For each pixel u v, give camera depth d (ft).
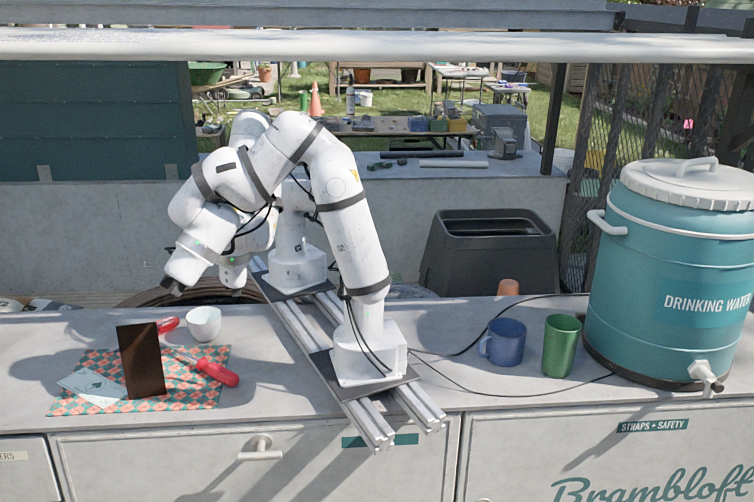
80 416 3.751
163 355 4.358
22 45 3.416
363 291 3.299
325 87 35.602
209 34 4.082
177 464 3.887
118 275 8.760
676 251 3.702
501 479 4.220
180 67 7.902
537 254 7.597
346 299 3.668
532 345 4.578
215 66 28.682
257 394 3.979
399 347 3.854
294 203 4.754
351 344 3.829
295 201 4.741
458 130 14.819
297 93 33.323
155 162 8.168
